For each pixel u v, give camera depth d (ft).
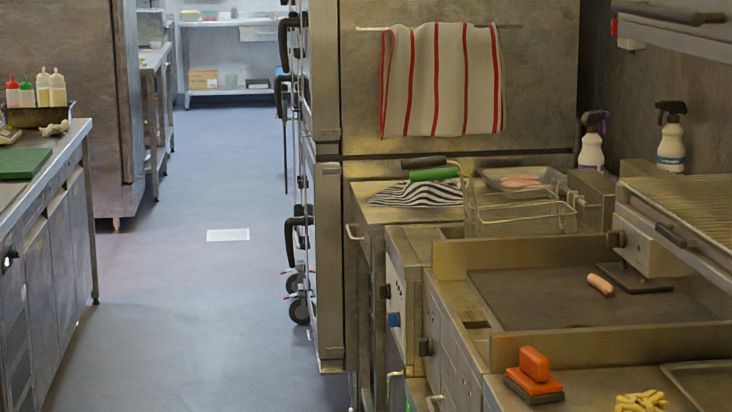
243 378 14.106
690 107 9.862
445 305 7.916
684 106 9.818
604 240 8.867
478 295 8.356
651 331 6.753
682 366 6.604
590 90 12.727
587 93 12.844
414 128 11.826
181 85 37.568
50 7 19.885
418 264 8.903
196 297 17.328
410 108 11.745
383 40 11.598
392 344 9.911
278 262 19.148
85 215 15.982
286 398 13.475
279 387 13.809
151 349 15.148
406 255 9.159
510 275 8.637
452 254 8.752
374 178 12.078
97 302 17.028
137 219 22.228
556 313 7.755
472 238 8.805
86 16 19.994
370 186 11.720
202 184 25.336
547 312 7.778
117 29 20.265
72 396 13.615
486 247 8.769
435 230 9.985
